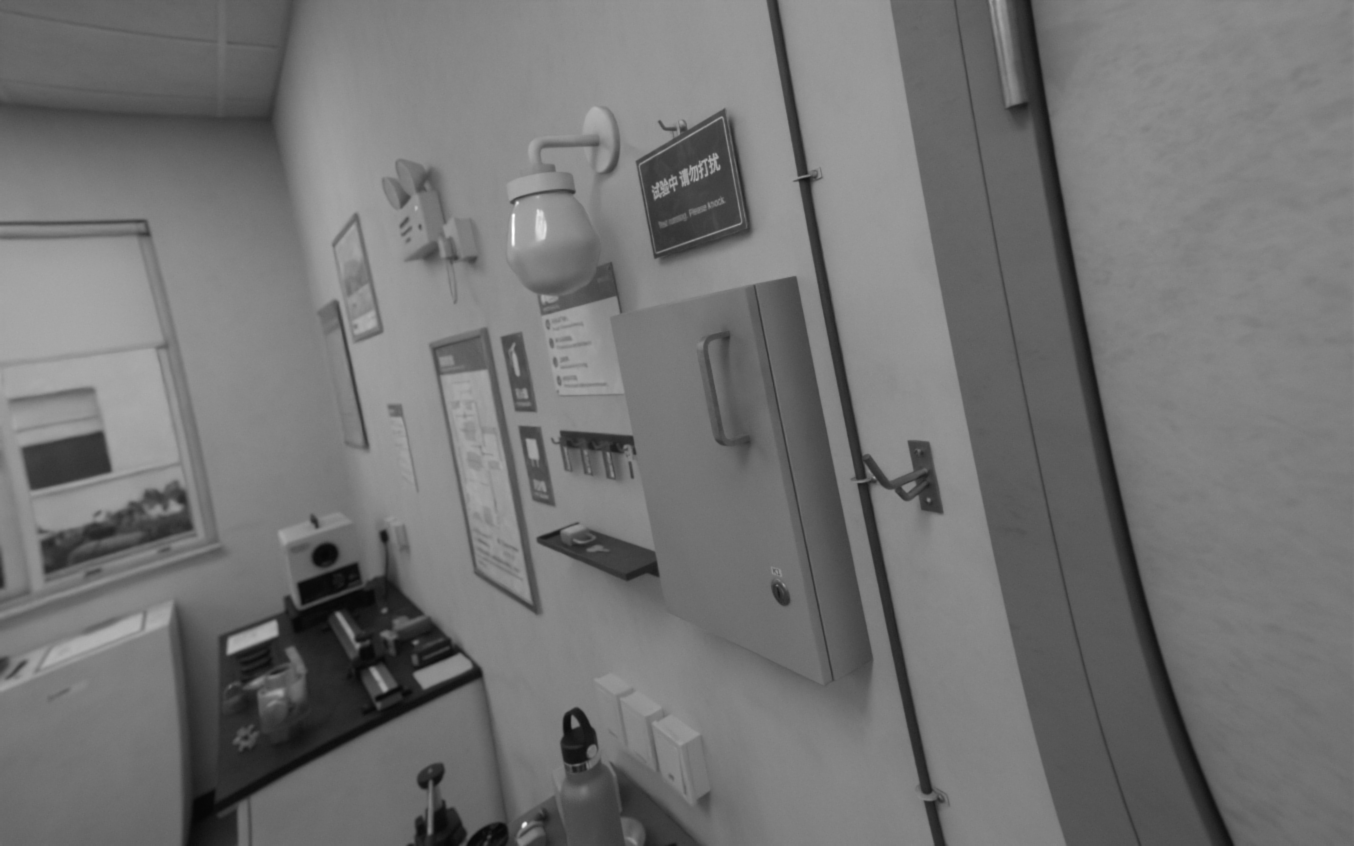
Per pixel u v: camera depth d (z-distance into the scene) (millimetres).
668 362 864
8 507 3209
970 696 671
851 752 824
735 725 1020
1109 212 499
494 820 2145
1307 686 477
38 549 3213
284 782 1895
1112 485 532
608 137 1002
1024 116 522
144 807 2945
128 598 3285
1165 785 540
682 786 1097
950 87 565
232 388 3509
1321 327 431
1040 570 576
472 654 2213
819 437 754
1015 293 550
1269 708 493
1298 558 461
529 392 1453
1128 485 522
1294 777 496
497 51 1287
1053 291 527
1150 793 550
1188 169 461
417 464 2411
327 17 2286
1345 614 455
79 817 2877
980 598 642
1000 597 625
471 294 1653
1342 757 478
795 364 745
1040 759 626
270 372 3593
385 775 2006
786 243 761
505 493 1680
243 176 3608
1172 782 536
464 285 1682
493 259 1496
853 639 754
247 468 3515
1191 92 455
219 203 3547
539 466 1477
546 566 1551
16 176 3238
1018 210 537
